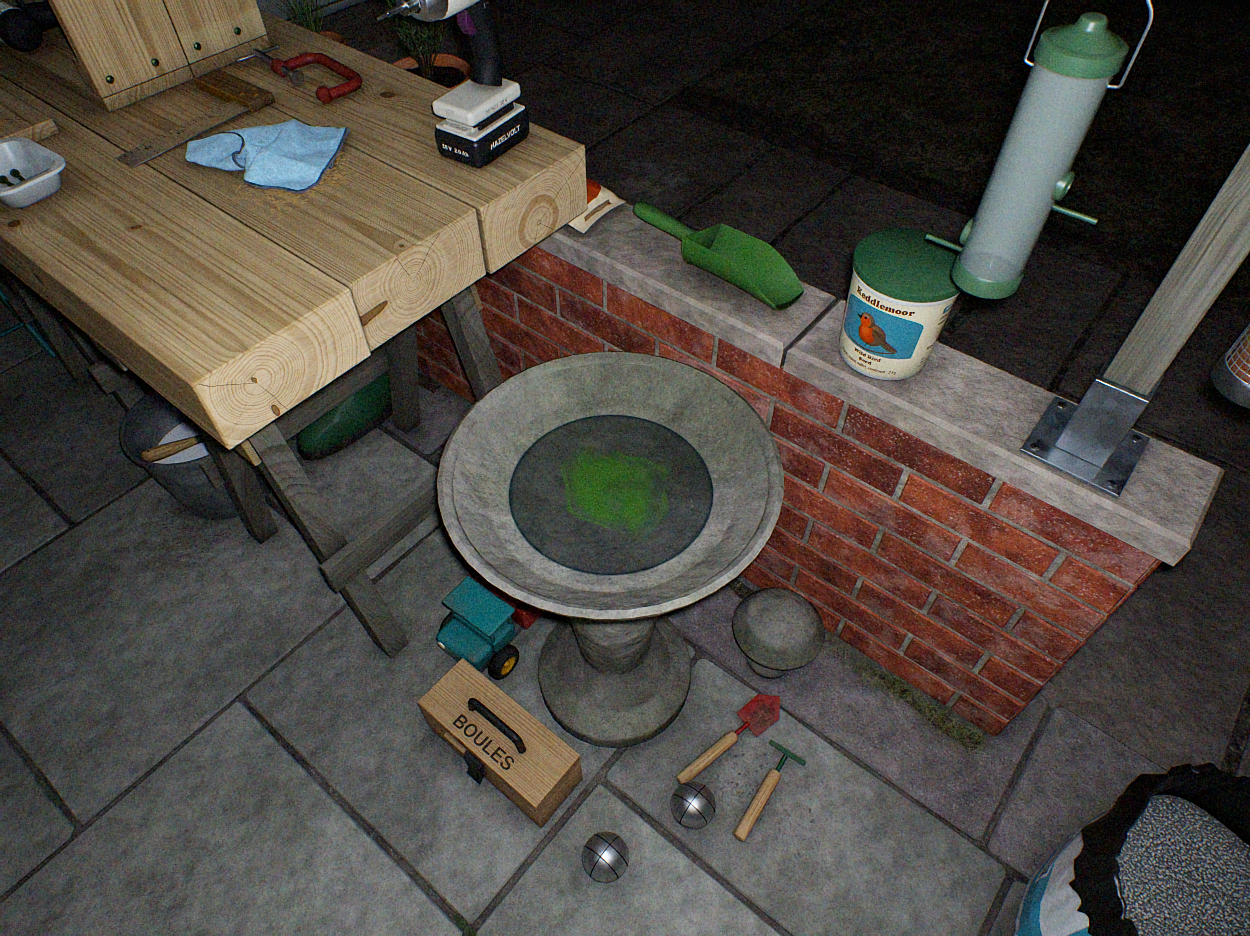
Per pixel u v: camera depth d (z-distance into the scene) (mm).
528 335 1571
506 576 926
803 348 1125
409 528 1418
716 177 2761
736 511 1018
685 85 3200
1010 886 1255
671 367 1139
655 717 1382
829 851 1285
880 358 1052
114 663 1503
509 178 1040
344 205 1002
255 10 1248
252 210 997
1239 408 2042
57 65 1215
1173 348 840
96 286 901
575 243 1293
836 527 1321
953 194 2685
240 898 1247
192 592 1600
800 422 1221
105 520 1715
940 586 1244
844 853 1283
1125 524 949
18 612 1573
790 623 1347
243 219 984
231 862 1280
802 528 1380
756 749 1390
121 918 1230
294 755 1395
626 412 1143
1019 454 997
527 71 3290
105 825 1317
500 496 1046
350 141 1103
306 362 898
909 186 2718
